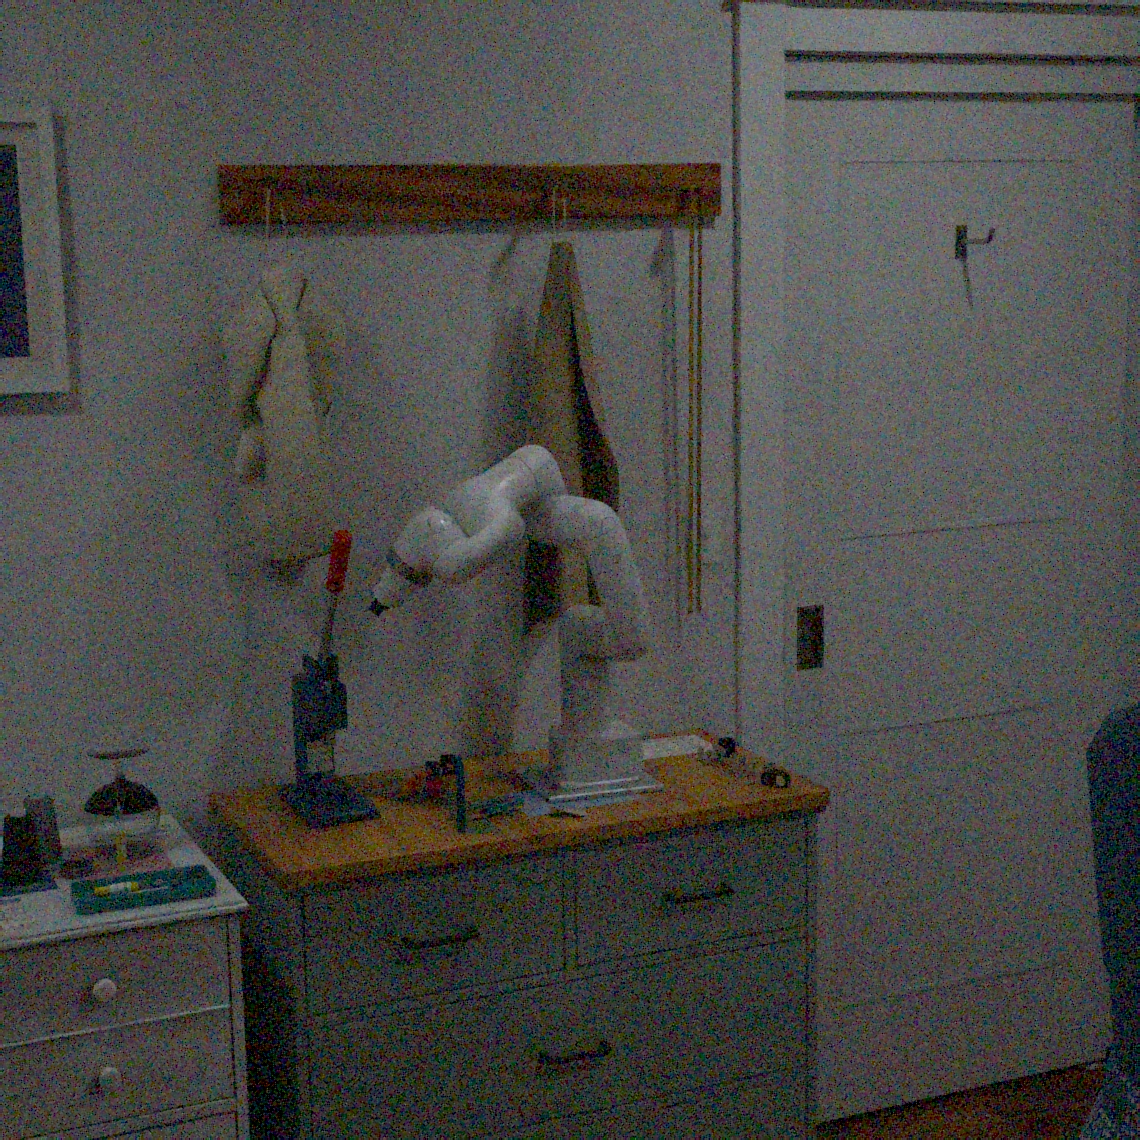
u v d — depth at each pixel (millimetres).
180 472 3125
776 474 3547
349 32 3130
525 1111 3042
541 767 3256
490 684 3400
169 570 3141
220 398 3133
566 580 3282
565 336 3256
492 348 3308
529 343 3334
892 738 3789
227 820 3091
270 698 3242
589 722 3163
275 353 3032
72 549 3074
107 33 2980
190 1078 2770
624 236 3376
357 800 3087
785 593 3642
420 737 3361
